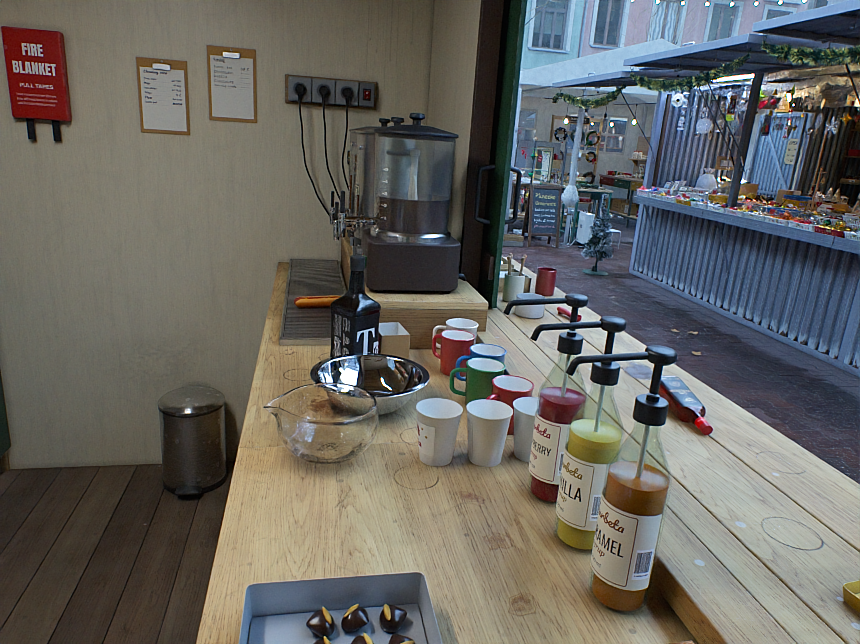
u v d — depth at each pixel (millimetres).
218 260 2486
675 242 6590
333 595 718
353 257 1355
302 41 2308
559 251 8654
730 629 672
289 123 2383
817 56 3282
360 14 2317
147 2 2184
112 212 2363
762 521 873
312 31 2305
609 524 728
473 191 1815
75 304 2436
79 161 2291
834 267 4617
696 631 705
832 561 798
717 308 5905
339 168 2466
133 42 2211
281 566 793
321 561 807
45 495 2420
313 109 2384
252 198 2440
